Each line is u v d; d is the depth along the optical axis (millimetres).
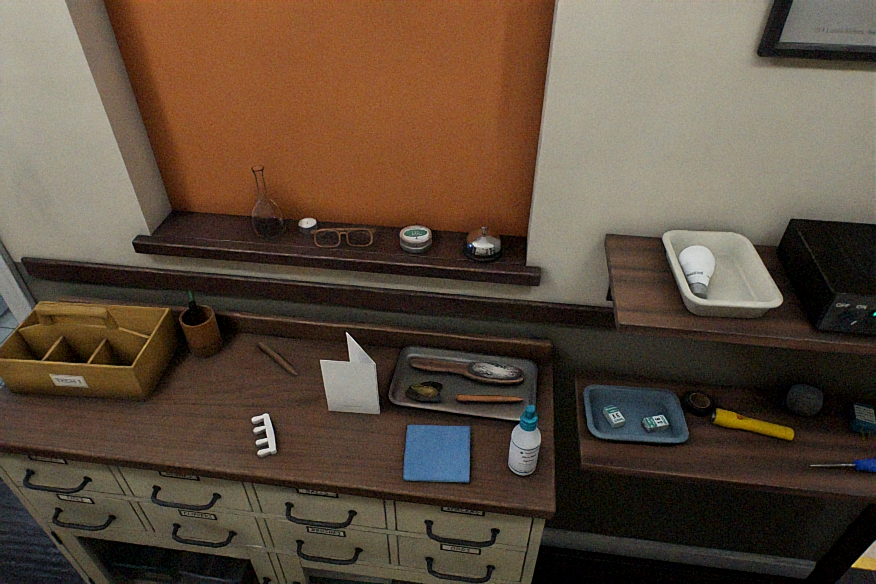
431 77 1094
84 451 1155
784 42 878
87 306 1332
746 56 907
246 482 1163
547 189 1095
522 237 1282
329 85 1130
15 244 1367
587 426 1259
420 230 1256
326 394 1197
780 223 1075
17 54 1067
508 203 1240
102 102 1106
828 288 890
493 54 1053
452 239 1277
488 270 1196
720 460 1195
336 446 1163
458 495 1082
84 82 1084
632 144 1019
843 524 1614
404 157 1205
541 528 1125
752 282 1003
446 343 1333
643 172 1048
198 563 1688
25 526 1919
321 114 1170
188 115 1211
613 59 935
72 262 1366
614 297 1001
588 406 1261
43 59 1066
